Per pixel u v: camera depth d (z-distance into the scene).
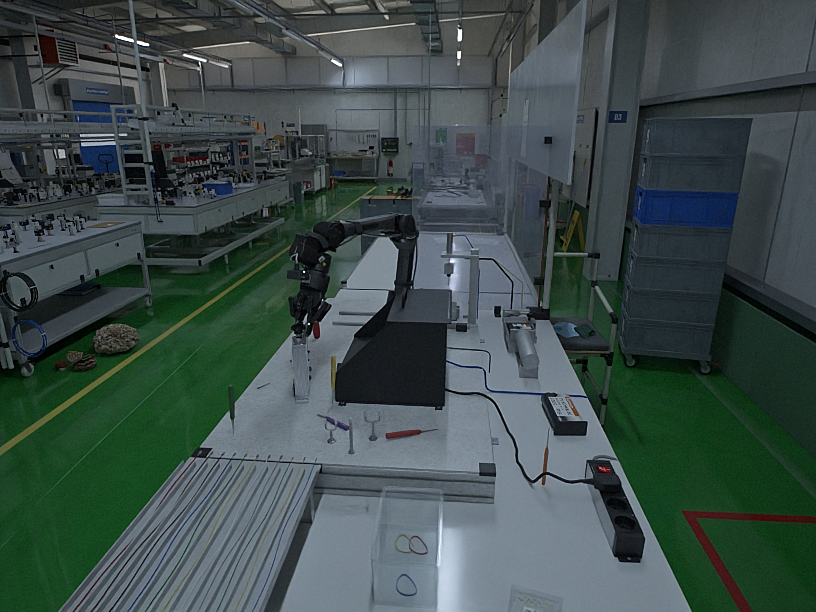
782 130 3.534
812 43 3.107
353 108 18.580
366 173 19.226
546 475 1.257
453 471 1.145
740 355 3.769
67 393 3.680
